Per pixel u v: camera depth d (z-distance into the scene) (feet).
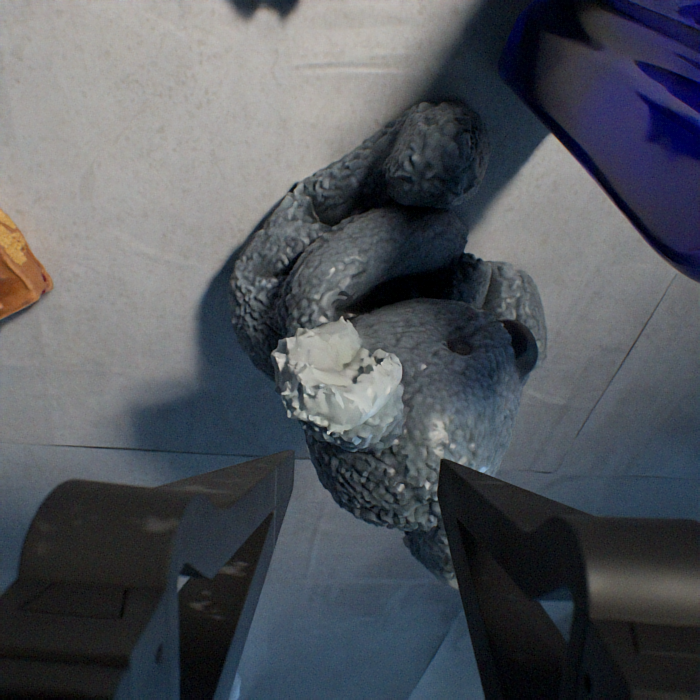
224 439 1.537
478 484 0.408
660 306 1.361
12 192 1.082
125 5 0.908
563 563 0.266
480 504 0.384
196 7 0.917
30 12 0.905
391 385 0.663
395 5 0.936
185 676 0.336
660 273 1.304
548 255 1.256
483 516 0.377
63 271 1.193
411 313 0.852
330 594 2.095
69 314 1.260
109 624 0.225
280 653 2.362
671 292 1.339
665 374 1.512
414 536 0.927
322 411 0.645
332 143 1.068
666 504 1.890
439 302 0.877
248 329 1.082
